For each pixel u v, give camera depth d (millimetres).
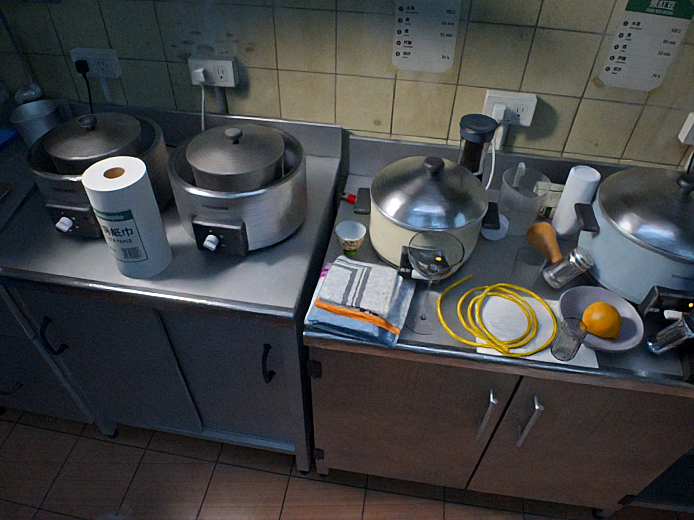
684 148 1203
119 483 1512
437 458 1278
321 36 1164
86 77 1282
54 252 1054
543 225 1133
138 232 927
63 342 1224
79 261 1036
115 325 1128
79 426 1648
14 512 1431
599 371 918
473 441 1186
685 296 920
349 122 1310
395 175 1026
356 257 1136
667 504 1330
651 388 918
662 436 1048
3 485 1489
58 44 1279
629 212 935
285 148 1145
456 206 964
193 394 1340
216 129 1085
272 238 1050
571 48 1089
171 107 1363
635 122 1181
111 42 1254
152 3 1168
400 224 974
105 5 1187
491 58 1135
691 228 885
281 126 1314
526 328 991
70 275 1004
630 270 956
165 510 1458
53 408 1470
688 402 950
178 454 1590
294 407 1250
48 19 1234
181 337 1152
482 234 1188
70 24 1235
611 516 1466
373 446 1286
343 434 1266
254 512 1463
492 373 982
